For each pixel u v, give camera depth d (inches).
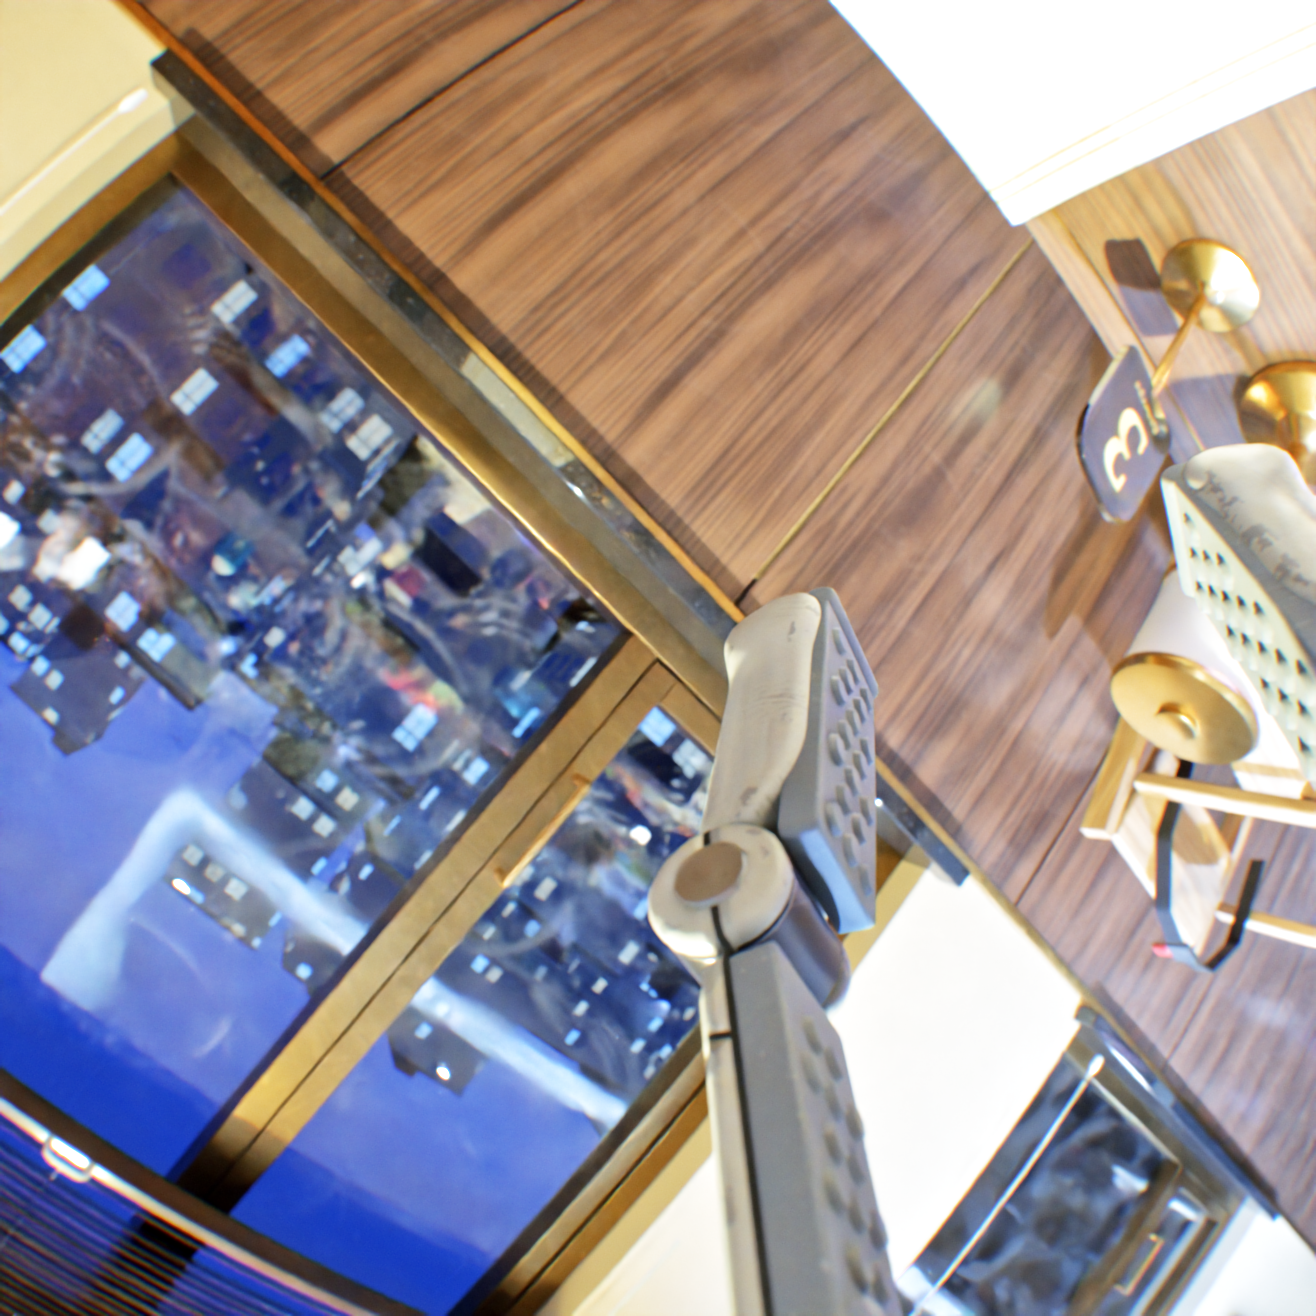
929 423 42.38
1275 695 2.52
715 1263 39.47
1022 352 45.18
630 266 35.63
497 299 33.35
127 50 26.82
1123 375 15.16
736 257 37.70
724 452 37.67
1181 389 20.06
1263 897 58.46
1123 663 15.55
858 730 3.29
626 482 35.86
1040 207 18.61
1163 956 52.71
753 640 3.53
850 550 40.51
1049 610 46.25
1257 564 2.46
